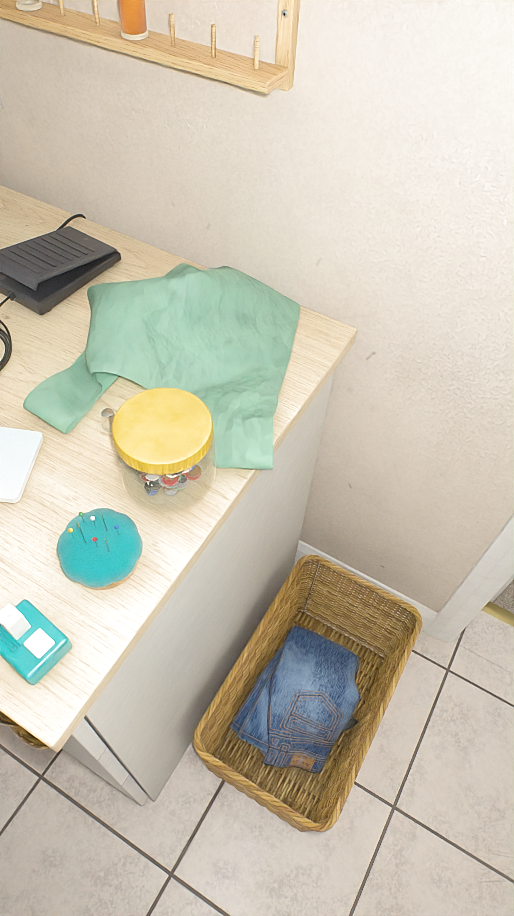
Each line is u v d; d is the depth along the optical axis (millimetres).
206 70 615
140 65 721
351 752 1052
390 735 1192
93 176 892
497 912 1024
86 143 853
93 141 844
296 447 842
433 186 641
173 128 760
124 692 635
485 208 628
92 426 673
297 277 826
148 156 812
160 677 740
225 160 753
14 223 900
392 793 1130
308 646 1196
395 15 547
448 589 1175
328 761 1155
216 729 1080
